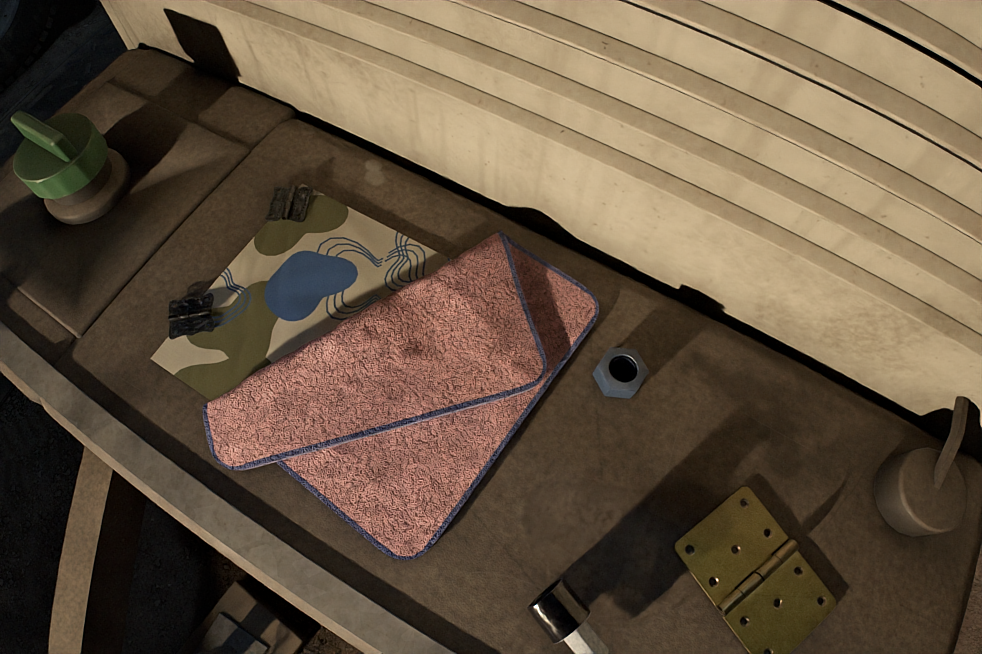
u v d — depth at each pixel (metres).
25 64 1.607
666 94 0.278
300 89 0.449
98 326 0.378
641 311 0.401
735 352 0.390
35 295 0.385
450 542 0.329
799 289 0.344
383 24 0.325
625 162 0.328
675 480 0.350
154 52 0.505
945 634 0.310
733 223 0.317
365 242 0.413
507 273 0.395
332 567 0.320
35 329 0.375
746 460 0.357
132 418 0.352
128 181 0.430
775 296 0.363
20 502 1.052
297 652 0.967
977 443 0.364
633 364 0.365
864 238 0.273
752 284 0.365
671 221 0.356
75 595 0.562
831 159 0.247
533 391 0.367
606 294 0.406
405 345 0.369
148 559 1.027
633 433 0.362
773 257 0.334
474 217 0.430
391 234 0.417
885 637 0.311
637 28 0.254
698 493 0.347
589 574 0.324
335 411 0.350
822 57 0.216
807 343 0.385
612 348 0.367
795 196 0.279
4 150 1.456
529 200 0.418
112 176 0.418
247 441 0.339
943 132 0.206
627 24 0.255
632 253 0.407
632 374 0.368
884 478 0.342
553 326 0.388
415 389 0.360
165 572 1.020
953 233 0.248
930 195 0.236
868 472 0.356
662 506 0.343
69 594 0.562
